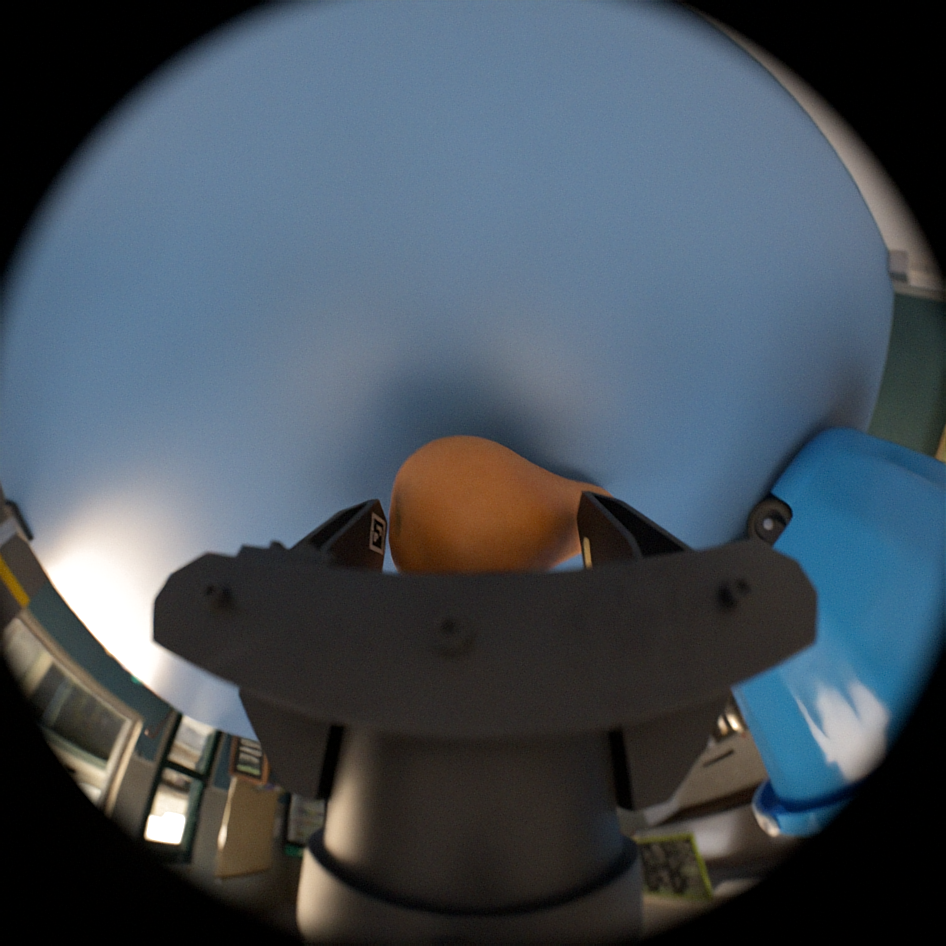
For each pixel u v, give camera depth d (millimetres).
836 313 120
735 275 109
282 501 138
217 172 61
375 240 93
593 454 149
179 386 102
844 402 168
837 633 77
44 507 100
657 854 995
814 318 122
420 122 70
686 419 147
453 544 82
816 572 110
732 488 181
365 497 143
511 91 64
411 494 92
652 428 147
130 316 78
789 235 93
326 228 87
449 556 82
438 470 91
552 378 128
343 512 95
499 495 87
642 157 80
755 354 133
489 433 137
